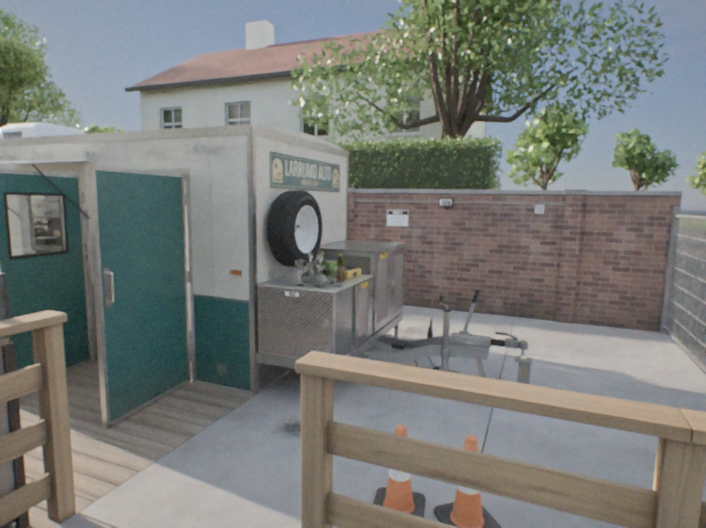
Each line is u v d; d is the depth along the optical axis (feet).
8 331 6.373
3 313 6.753
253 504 7.882
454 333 13.143
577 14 24.730
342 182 16.737
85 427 10.425
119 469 8.836
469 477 4.730
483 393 4.393
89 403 11.640
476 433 10.452
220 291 12.369
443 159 23.247
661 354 16.283
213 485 8.387
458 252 21.956
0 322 6.562
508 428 10.711
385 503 7.770
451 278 22.236
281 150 12.731
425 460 4.895
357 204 23.645
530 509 7.875
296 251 12.199
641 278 19.170
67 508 7.452
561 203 19.989
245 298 12.080
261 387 12.574
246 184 11.641
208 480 8.534
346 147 25.531
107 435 10.091
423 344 14.111
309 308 11.371
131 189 10.612
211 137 11.879
